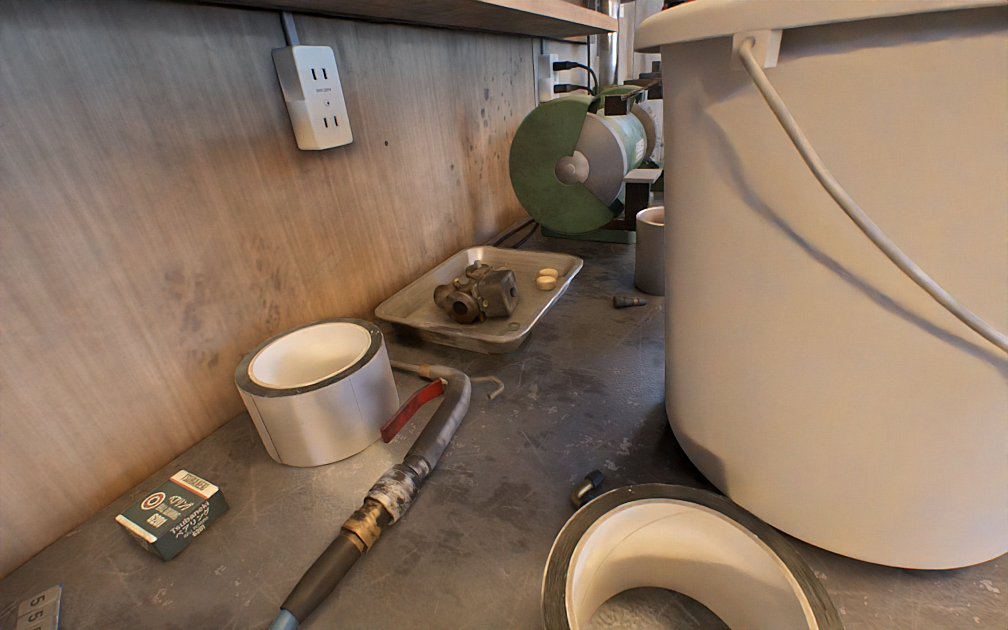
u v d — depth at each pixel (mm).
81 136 276
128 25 289
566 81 1011
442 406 351
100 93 281
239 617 238
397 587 247
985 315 151
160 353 333
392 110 522
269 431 320
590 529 197
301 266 438
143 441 331
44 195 264
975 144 130
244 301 389
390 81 512
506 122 781
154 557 273
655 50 289
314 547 272
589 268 635
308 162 428
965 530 205
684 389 283
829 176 132
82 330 289
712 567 213
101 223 290
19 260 258
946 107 130
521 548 264
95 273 291
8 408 262
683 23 171
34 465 276
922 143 137
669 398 320
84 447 298
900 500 204
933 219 144
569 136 577
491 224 784
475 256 657
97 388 301
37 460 277
